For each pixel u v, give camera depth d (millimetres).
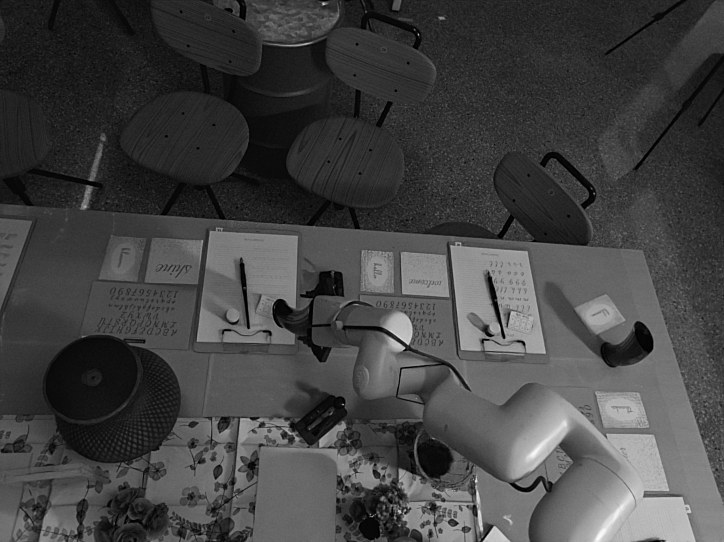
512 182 1686
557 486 646
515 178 1670
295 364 1210
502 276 1401
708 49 3353
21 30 2565
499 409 677
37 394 1097
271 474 1086
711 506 1200
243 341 1211
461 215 2438
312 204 2342
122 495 931
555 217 1619
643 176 2736
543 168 1583
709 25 3481
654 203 2658
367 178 1824
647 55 3232
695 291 2434
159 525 921
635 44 3267
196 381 1159
